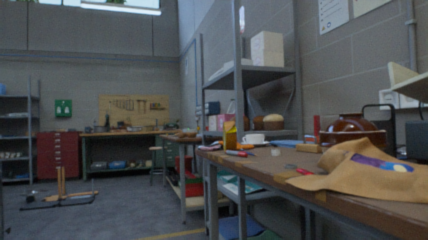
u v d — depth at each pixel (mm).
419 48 928
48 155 4513
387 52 1052
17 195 3652
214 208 1217
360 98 1191
